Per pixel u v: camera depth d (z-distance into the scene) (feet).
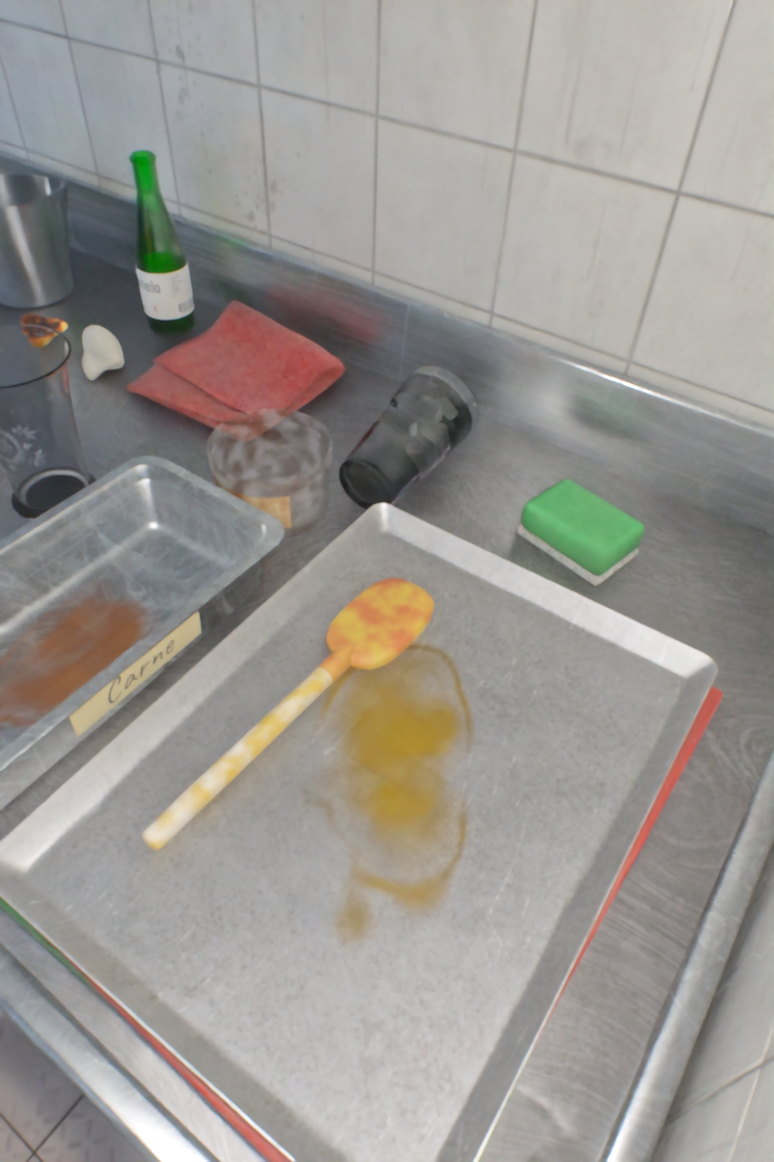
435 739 1.686
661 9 1.845
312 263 2.924
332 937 1.399
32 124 3.429
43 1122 3.754
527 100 2.144
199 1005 1.315
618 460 2.593
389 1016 1.312
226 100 2.740
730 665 2.062
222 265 3.169
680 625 2.155
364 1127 1.203
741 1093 1.106
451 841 1.533
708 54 1.842
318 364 2.842
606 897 1.411
